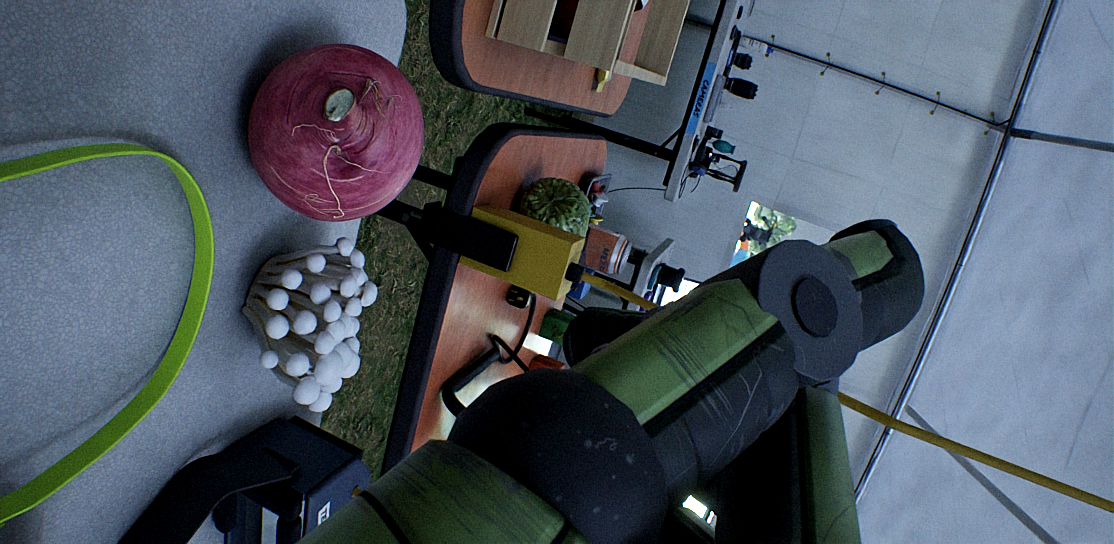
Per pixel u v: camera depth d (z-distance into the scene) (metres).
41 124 0.240
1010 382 2.710
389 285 2.274
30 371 0.271
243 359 0.429
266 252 0.417
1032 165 2.885
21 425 0.274
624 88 1.206
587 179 1.148
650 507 0.059
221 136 0.343
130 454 0.349
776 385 0.070
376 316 2.259
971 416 2.891
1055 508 2.310
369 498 0.054
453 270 0.744
